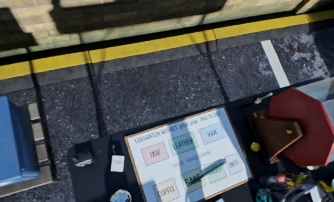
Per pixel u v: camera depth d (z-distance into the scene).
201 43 1.913
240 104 1.034
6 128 0.844
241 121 1.012
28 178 0.969
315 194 0.651
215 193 0.898
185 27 1.951
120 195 0.789
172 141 0.917
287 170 0.994
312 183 0.680
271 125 0.901
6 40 1.431
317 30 2.281
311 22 2.240
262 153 0.974
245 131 1.003
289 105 0.828
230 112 1.012
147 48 1.789
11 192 1.010
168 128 0.928
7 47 1.497
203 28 1.970
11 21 1.296
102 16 1.500
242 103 1.037
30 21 1.344
